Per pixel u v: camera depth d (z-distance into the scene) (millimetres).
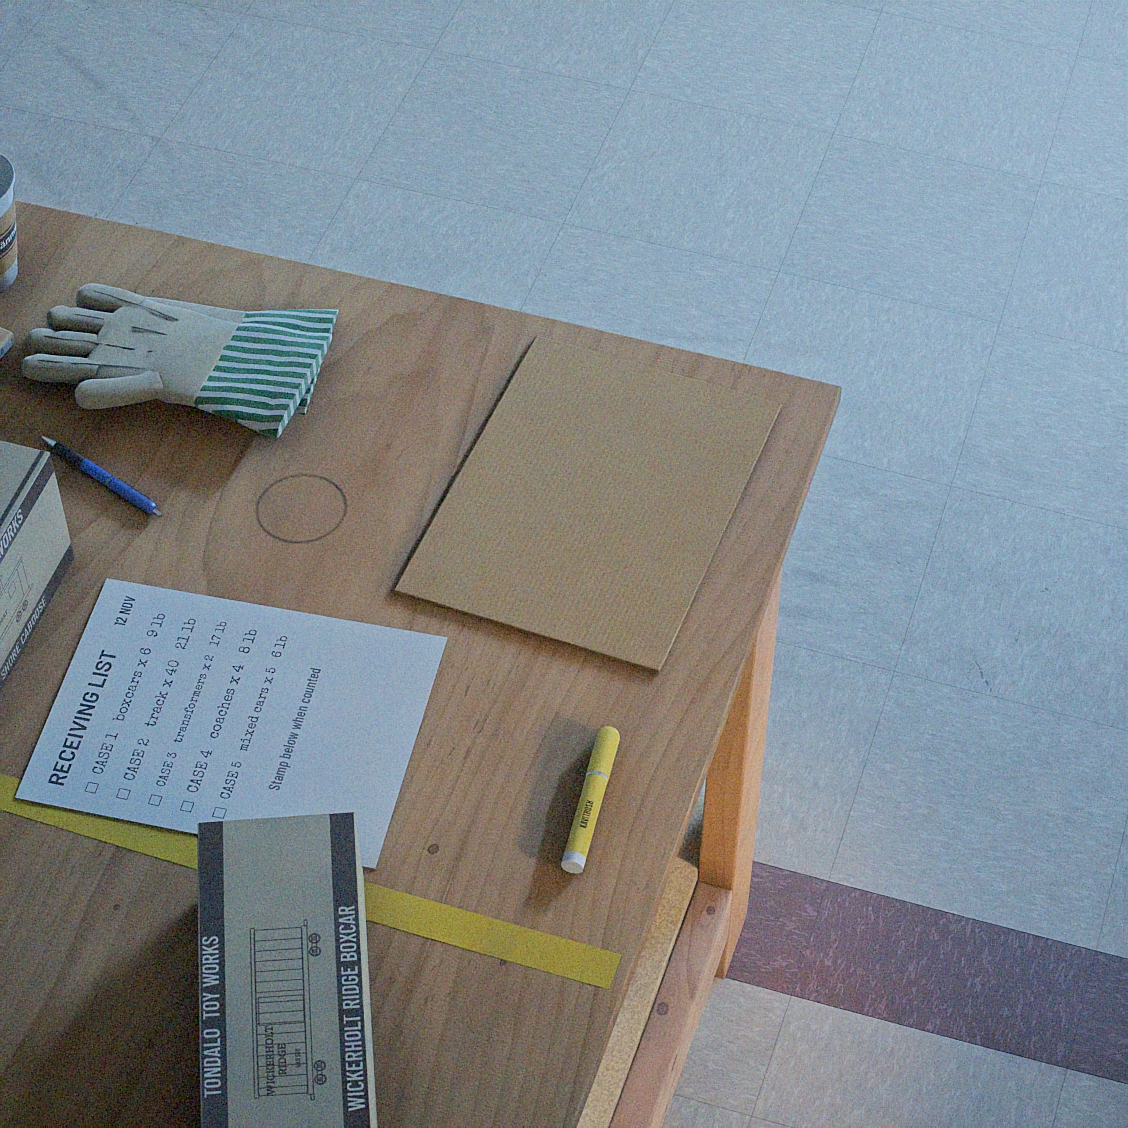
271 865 1694
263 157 3498
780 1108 2550
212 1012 1620
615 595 1947
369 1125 1568
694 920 2486
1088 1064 2576
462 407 2083
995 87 3595
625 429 2059
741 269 3345
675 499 2010
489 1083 1682
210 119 3554
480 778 1844
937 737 2851
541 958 1745
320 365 2101
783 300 3307
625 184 3455
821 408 2081
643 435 2055
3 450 1886
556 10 3710
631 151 3500
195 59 3644
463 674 1905
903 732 2856
